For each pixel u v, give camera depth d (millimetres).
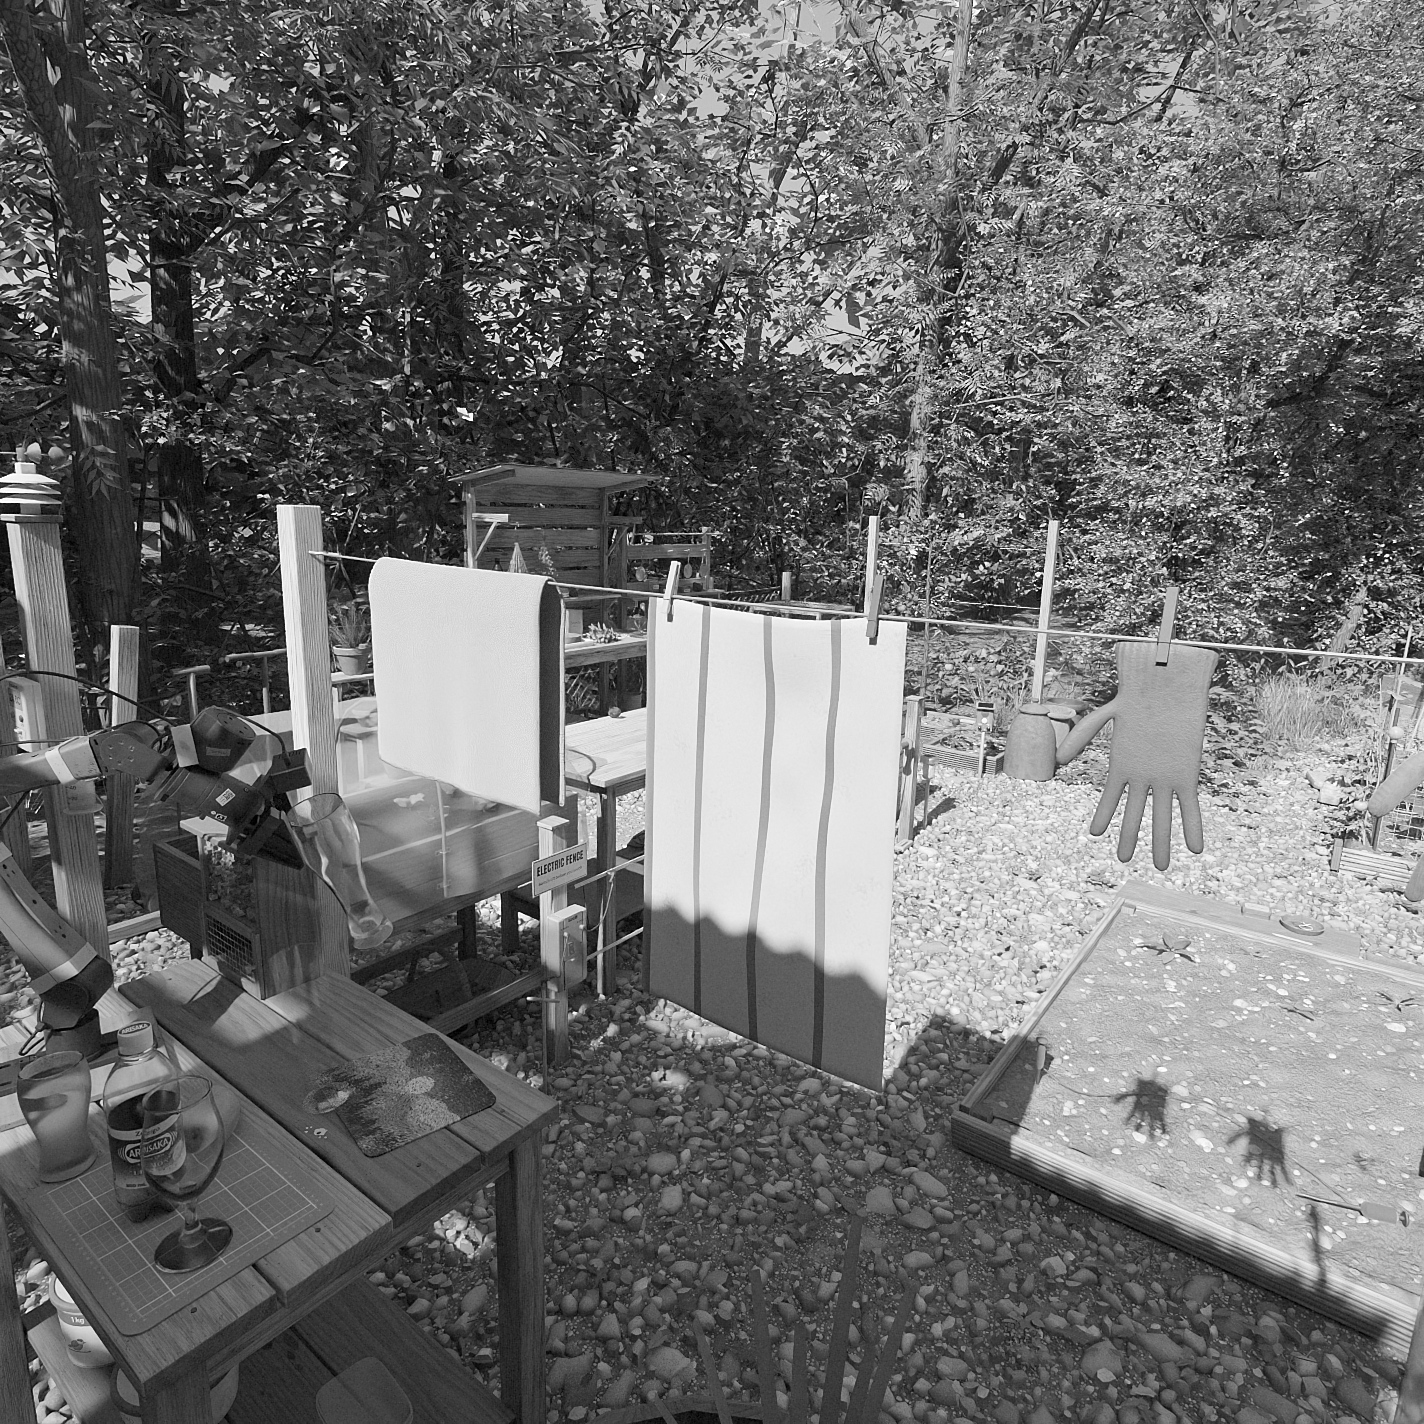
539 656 1355
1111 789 898
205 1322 878
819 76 10081
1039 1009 2686
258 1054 1306
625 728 3331
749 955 1198
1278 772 5814
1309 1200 2001
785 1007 1186
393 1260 1863
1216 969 3036
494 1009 2825
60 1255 951
